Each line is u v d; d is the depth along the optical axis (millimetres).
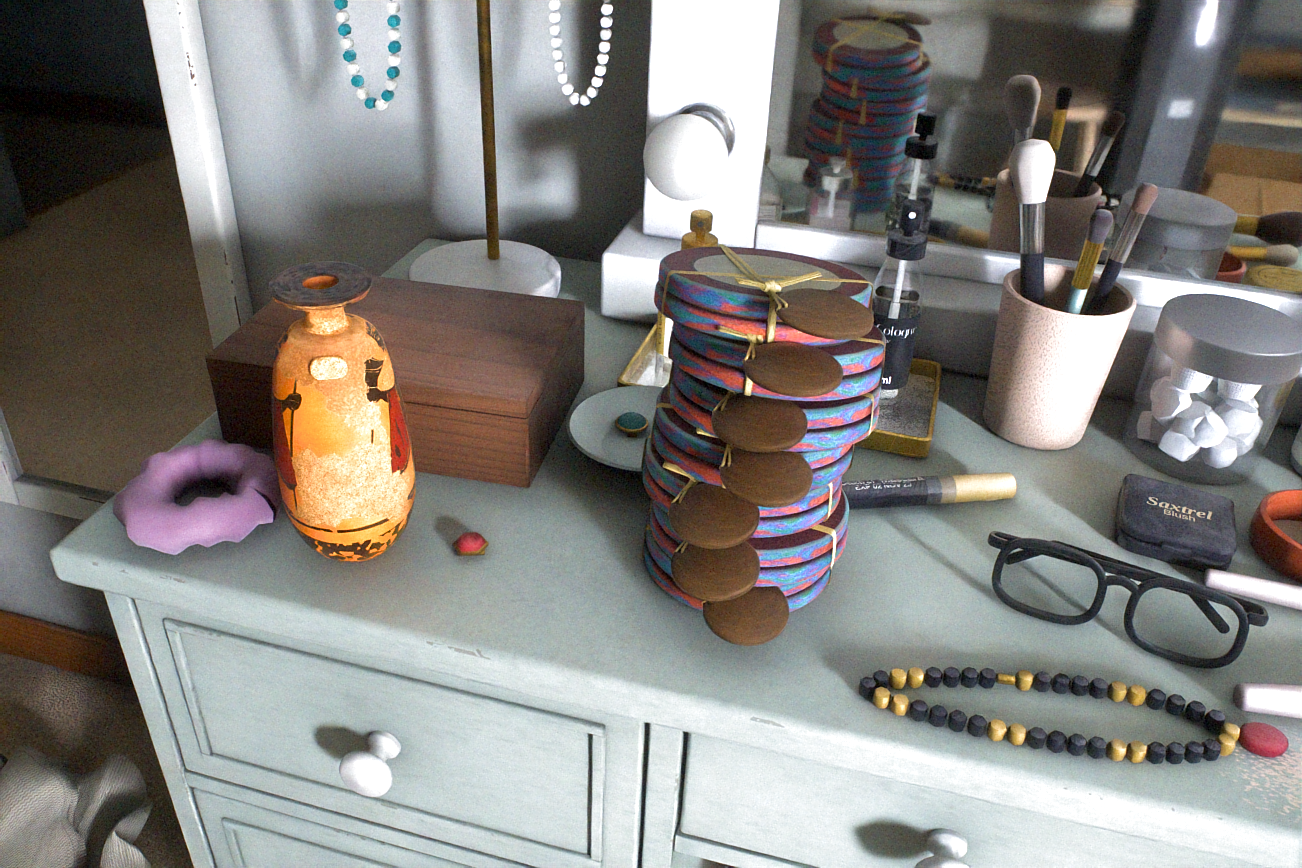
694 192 699
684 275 474
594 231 918
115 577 548
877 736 467
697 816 545
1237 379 604
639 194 888
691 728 489
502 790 578
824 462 495
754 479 461
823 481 499
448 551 566
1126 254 640
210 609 540
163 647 595
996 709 483
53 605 1432
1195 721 479
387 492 518
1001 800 460
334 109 924
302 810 644
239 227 1018
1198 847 443
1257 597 551
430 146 917
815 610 537
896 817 505
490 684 512
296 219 995
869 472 645
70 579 560
